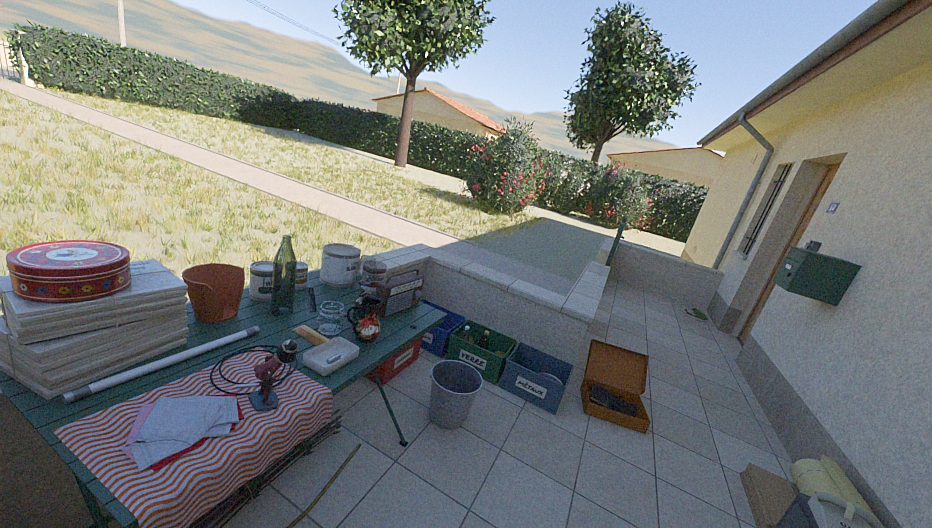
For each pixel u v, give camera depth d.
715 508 1.837
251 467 0.798
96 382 0.817
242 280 1.229
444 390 1.812
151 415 0.751
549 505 1.632
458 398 1.817
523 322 2.549
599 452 2.023
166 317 0.968
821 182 3.823
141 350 0.925
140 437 0.712
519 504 1.602
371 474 1.573
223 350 1.048
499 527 1.482
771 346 3.125
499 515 1.531
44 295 0.757
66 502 1.128
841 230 2.743
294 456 1.509
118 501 0.627
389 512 1.435
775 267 4.137
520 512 1.567
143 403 0.820
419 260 2.650
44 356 0.752
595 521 1.610
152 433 0.723
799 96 3.698
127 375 0.859
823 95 3.515
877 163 2.611
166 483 0.671
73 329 0.800
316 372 1.051
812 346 2.578
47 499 1.080
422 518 1.443
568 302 2.493
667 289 5.427
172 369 0.936
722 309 4.631
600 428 2.220
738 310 4.410
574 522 1.581
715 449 2.287
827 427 2.161
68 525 1.155
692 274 5.245
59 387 0.791
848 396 2.090
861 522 1.401
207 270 1.210
